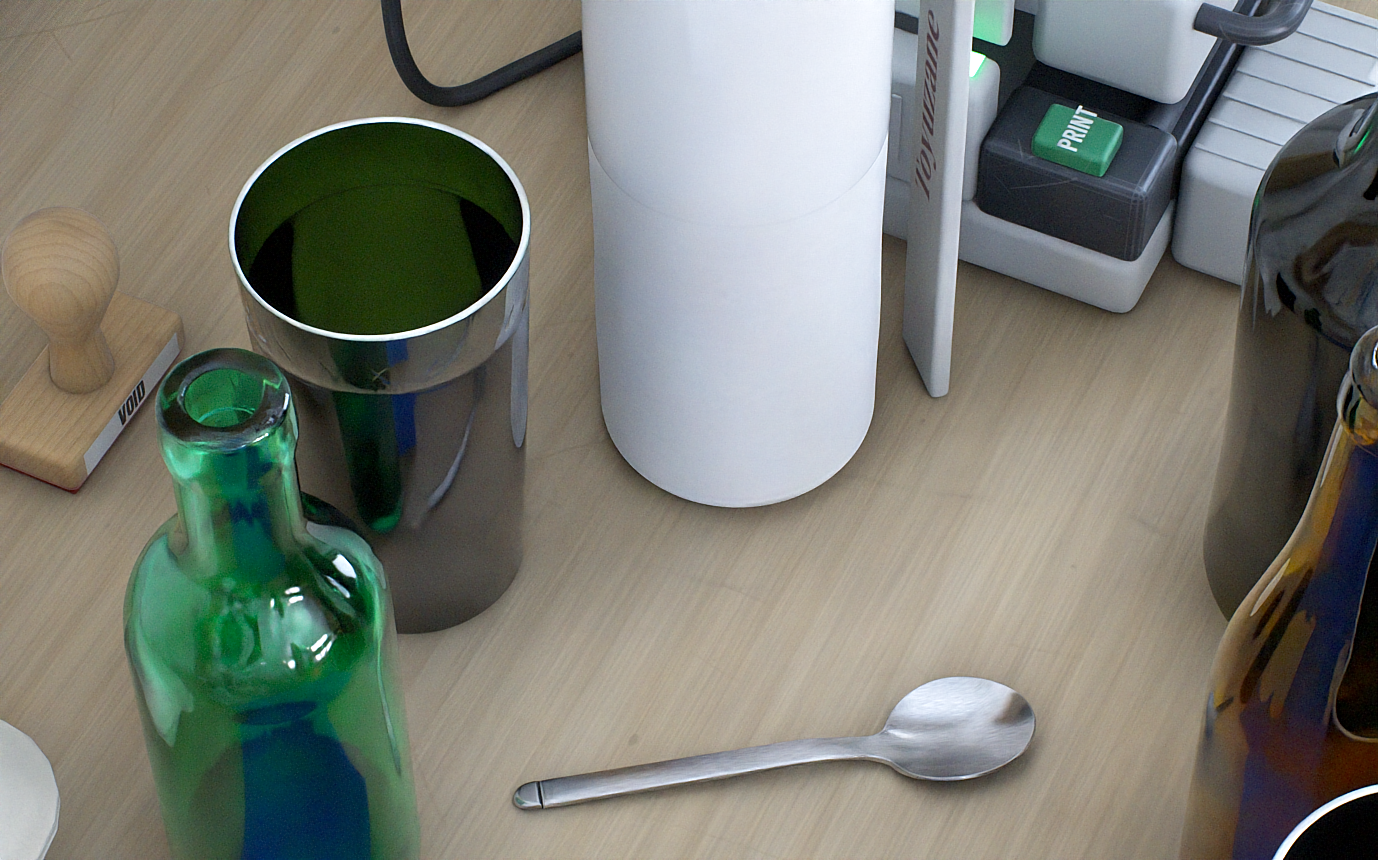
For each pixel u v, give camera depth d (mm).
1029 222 1065
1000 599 1023
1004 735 990
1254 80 1076
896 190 1082
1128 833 975
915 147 1016
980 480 1049
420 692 1007
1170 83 1044
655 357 995
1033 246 1072
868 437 1059
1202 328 1083
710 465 1021
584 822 980
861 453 1056
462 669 1011
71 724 1002
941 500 1045
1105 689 1004
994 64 1047
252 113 1142
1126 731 995
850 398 1020
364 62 1155
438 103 1134
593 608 1023
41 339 1087
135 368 1057
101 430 1046
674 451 1022
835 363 1001
